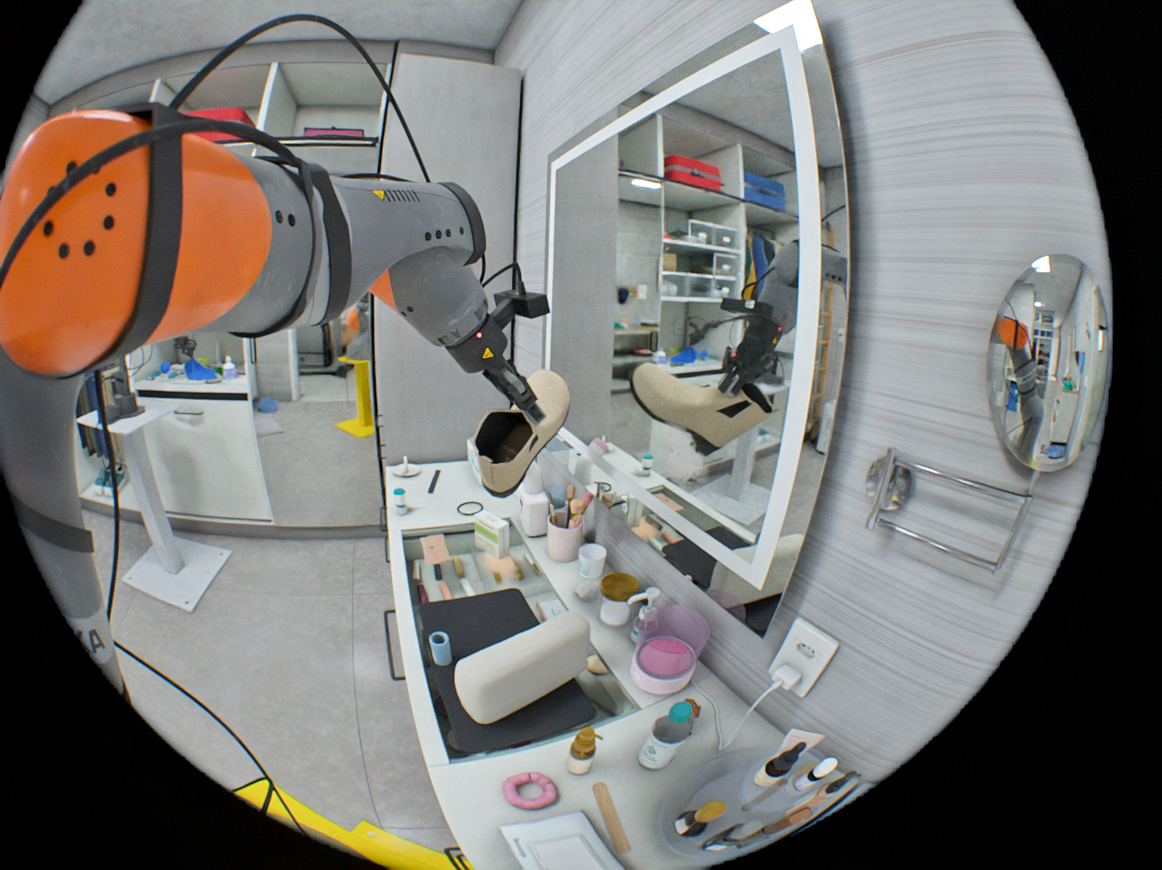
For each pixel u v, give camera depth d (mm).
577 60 957
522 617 649
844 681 257
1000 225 182
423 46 1729
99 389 150
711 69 478
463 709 413
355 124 2180
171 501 1410
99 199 71
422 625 597
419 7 1425
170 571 1076
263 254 187
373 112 2213
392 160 1226
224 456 1559
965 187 213
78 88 791
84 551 71
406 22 1535
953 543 202
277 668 864
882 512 294
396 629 1263
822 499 372
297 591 1338
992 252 194
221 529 1544
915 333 282
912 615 215
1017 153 144
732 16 456
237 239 159
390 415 1307
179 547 1283
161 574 1027
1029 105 106
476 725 383
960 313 233
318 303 272
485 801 239
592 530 907
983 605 131
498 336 515
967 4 122
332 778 466
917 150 257
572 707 430
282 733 572
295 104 1965
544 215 1191
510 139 1374
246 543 1560
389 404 1303
